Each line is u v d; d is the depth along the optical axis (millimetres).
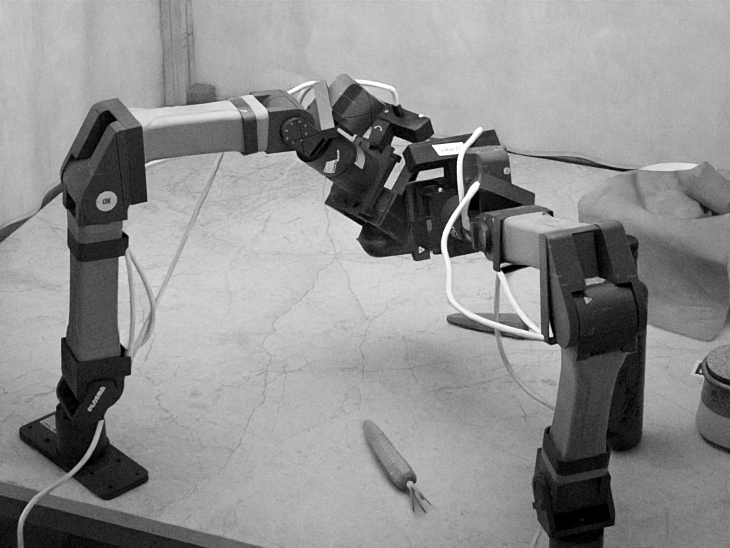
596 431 2313
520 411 2742
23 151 3232
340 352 2885
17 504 2628
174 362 2866
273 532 2505
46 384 2818
